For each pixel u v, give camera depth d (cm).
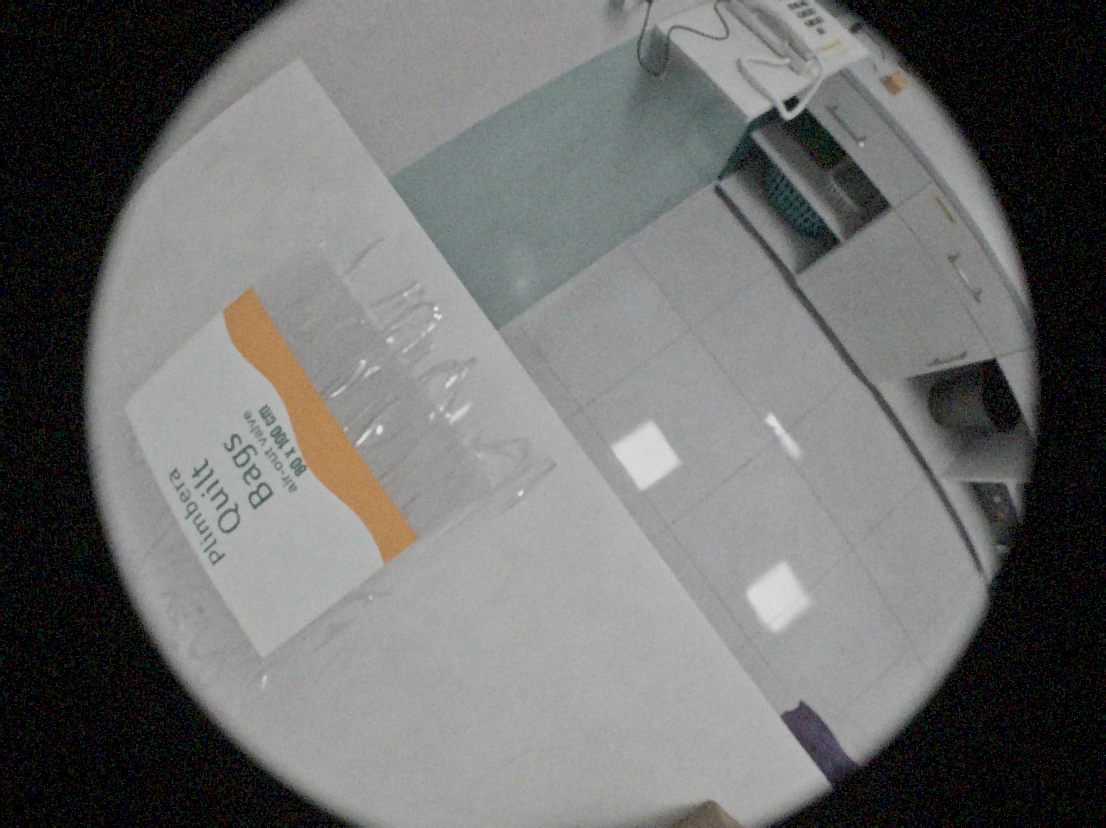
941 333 127.3
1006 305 98.8
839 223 146.9
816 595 170.1
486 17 52.1
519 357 181.4
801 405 180.5
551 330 183.2
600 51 71.3
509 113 72.3
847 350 175.0
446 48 53.0
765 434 178.7
